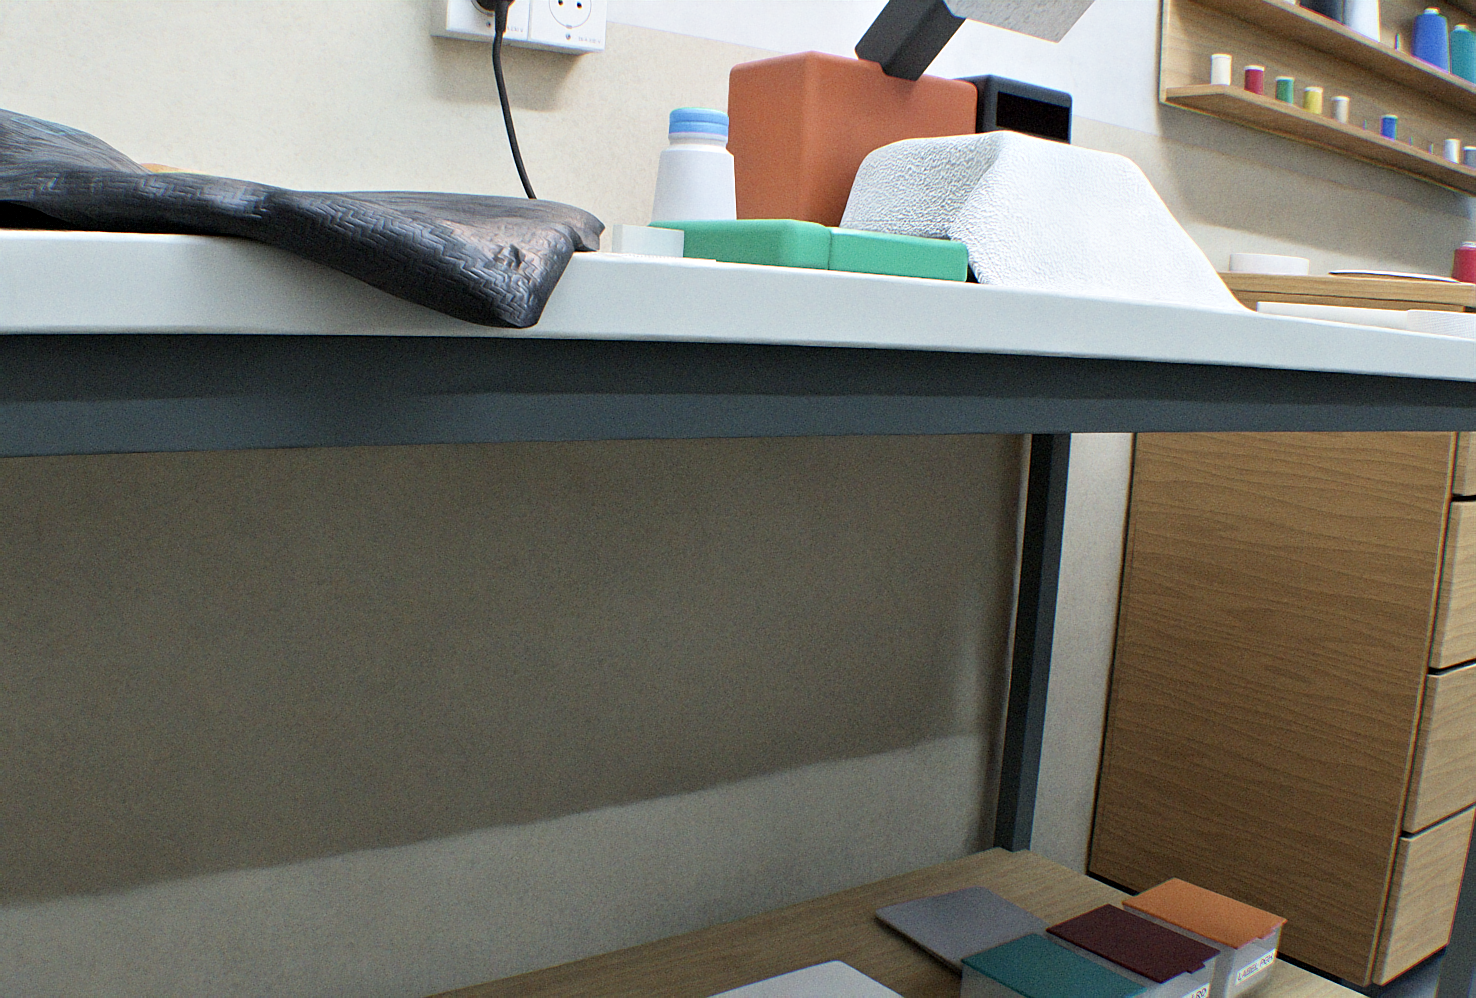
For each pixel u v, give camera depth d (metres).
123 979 1.103
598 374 0.517
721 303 0.502
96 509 1.037
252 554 1.121
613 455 1.315
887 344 0.553
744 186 1.151
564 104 1.222
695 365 0.542
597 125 1.245
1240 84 1.778
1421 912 1.527
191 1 1.011
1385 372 0.802
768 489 1.432
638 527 1.345
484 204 0.609
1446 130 2.160
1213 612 1.678
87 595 1.043
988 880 1.580
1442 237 2.238
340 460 1.155
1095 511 1.755
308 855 1.192
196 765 1.118
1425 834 1.489
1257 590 1.622
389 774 1.228
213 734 1.124
